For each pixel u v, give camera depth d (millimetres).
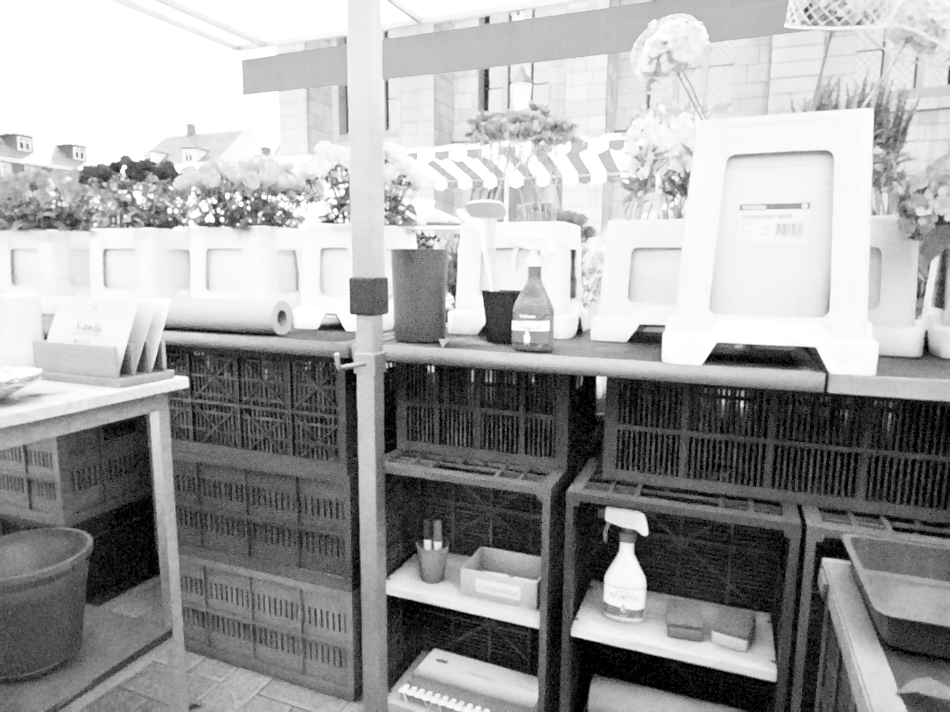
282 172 1814
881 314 1209
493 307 1334
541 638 1271
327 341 1366
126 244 1865
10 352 1276
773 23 3071
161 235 1867
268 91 4197
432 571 1408
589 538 1423
